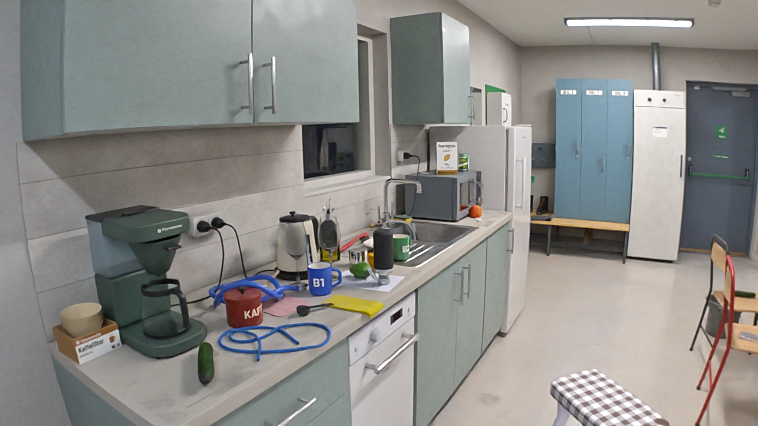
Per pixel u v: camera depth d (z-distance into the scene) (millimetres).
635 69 4755
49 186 1049
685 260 4474
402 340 1638
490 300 2620
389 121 2644
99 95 865
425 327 1794
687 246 4899
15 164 962
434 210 2619
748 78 4026
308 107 1491
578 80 4715
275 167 1841
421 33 2481
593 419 1117
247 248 1737
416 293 1707
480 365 2690
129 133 1259
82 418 1021
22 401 981
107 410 888
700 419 1773
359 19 2292
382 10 2485
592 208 4879
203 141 1513
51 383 1061
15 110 945
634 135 4410
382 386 1531
